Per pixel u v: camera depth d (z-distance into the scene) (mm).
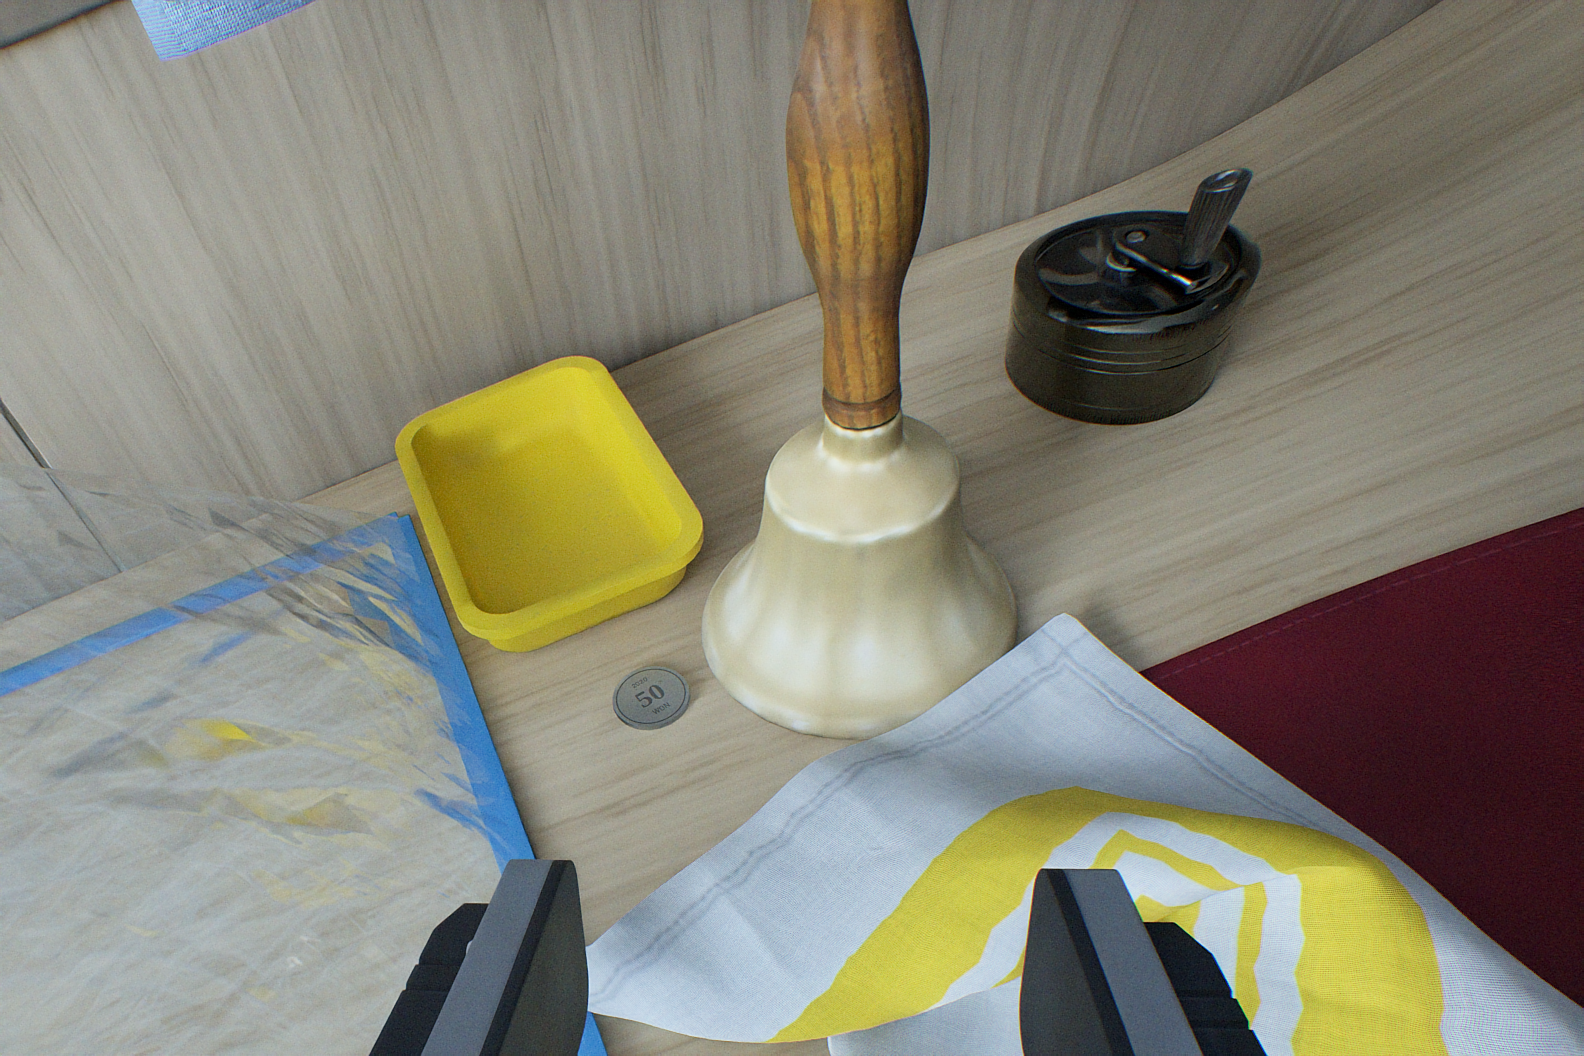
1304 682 234
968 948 200
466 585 298
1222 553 265
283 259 314
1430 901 175
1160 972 82
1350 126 343
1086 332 279
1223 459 282
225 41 263
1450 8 356
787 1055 224
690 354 366
